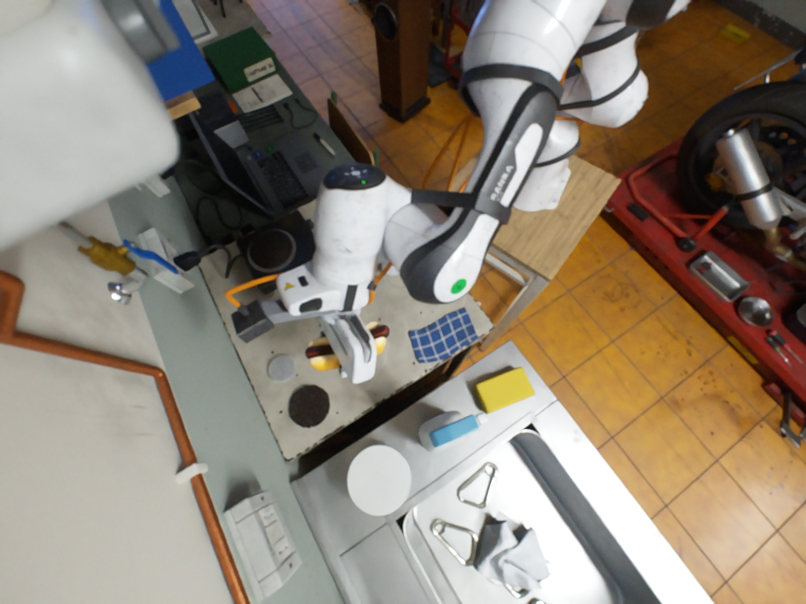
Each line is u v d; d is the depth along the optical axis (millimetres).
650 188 1807
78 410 325
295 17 2789
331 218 370
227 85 1349
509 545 763
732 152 1266
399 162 2175
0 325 262
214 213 1156
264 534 437
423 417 771
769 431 1529
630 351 1687
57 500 261
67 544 250
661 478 1475
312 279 440
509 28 313
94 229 531
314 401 761
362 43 2633
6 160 128
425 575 661
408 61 1938
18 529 226
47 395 303
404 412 777
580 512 763
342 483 726
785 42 2511
